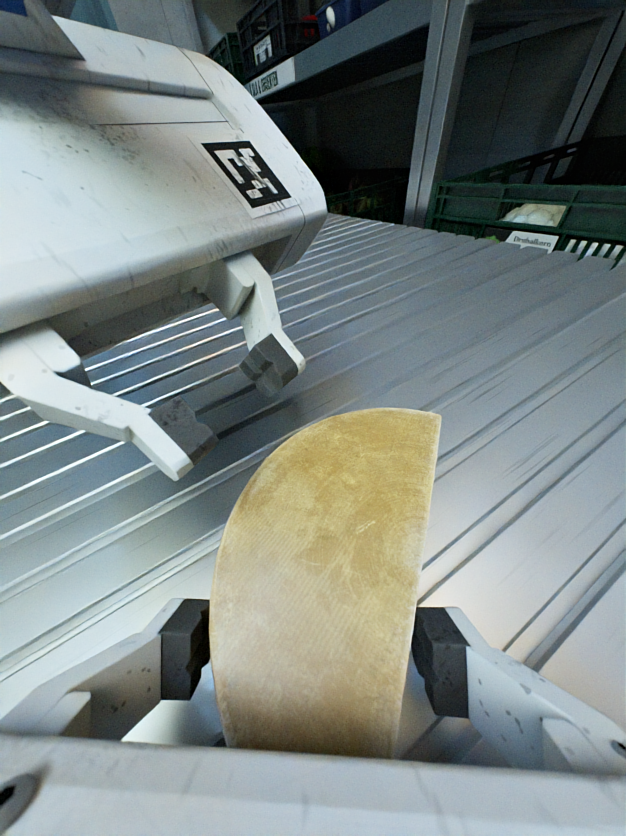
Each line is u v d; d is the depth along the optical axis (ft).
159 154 0.251
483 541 0.476
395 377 0.751
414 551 0.269
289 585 0.256
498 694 0.192
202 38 3.741
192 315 1.216
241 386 0.809
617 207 1.141
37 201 0.185
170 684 0.230
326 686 0.208
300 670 0.215
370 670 0.212
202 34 3.721
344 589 0.251
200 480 0.593
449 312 0.956
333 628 0.232
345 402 0.706
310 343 0.928
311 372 0.814
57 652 0.410
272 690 0.209
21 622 0.444
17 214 0.176
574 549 0.418
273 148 0.350
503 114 2.663
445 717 0.344
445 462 0.592
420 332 0.895
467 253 1.334
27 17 0.198
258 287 0.306
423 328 0.905
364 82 3.578
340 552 0.273
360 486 0.324
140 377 0.913
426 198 1.833
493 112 2.717
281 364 0.300
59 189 0.195
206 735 0.332
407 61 2.828
